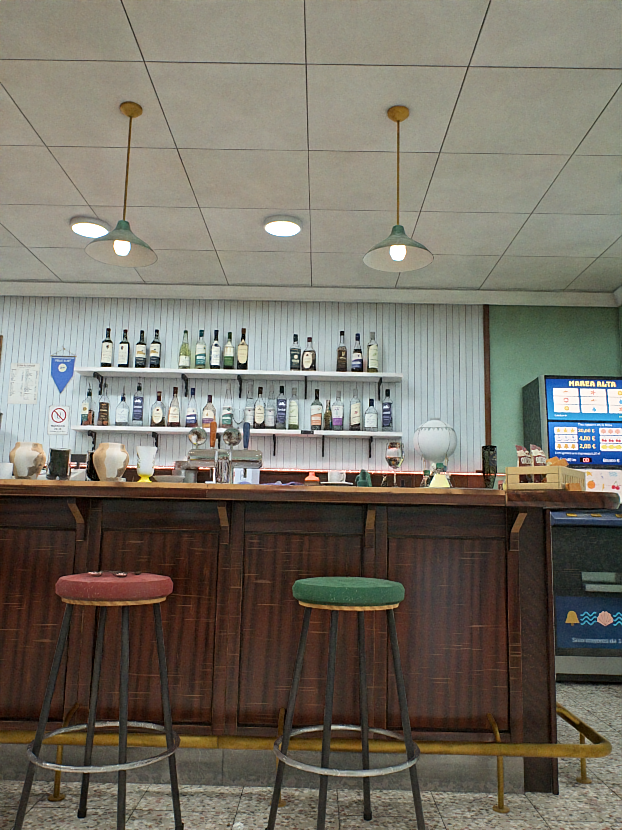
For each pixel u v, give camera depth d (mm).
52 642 2513
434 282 4811
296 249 4279
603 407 4409
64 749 2453
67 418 4876
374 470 4809
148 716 2472
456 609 2521
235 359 4937
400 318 4975
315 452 4830
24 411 4889
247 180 3421
